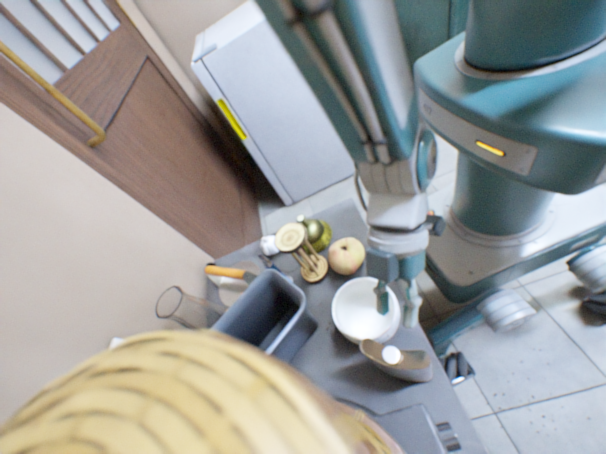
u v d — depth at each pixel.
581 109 0.253
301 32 0.144
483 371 0.812
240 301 0.521
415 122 0.234
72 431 0.128
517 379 0.774
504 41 0.296
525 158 0.287
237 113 1.112
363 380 0.478
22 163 0.446
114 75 0.811
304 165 1.384
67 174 0.514
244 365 0.138
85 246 0.484
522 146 0.281
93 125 0.571
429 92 0.375
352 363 0.501
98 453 0.114
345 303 0.539
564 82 0.278
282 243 0.528
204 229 0.924
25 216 0.415
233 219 1.240
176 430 0.110
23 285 0.376
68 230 0.468
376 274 0.301
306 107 1.156
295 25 0.140
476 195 0.502
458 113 0.335
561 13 0.260
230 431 0.108
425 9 1.139
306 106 1.153
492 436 0.731
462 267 0.570
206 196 1.075
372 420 0.342
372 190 0.288
